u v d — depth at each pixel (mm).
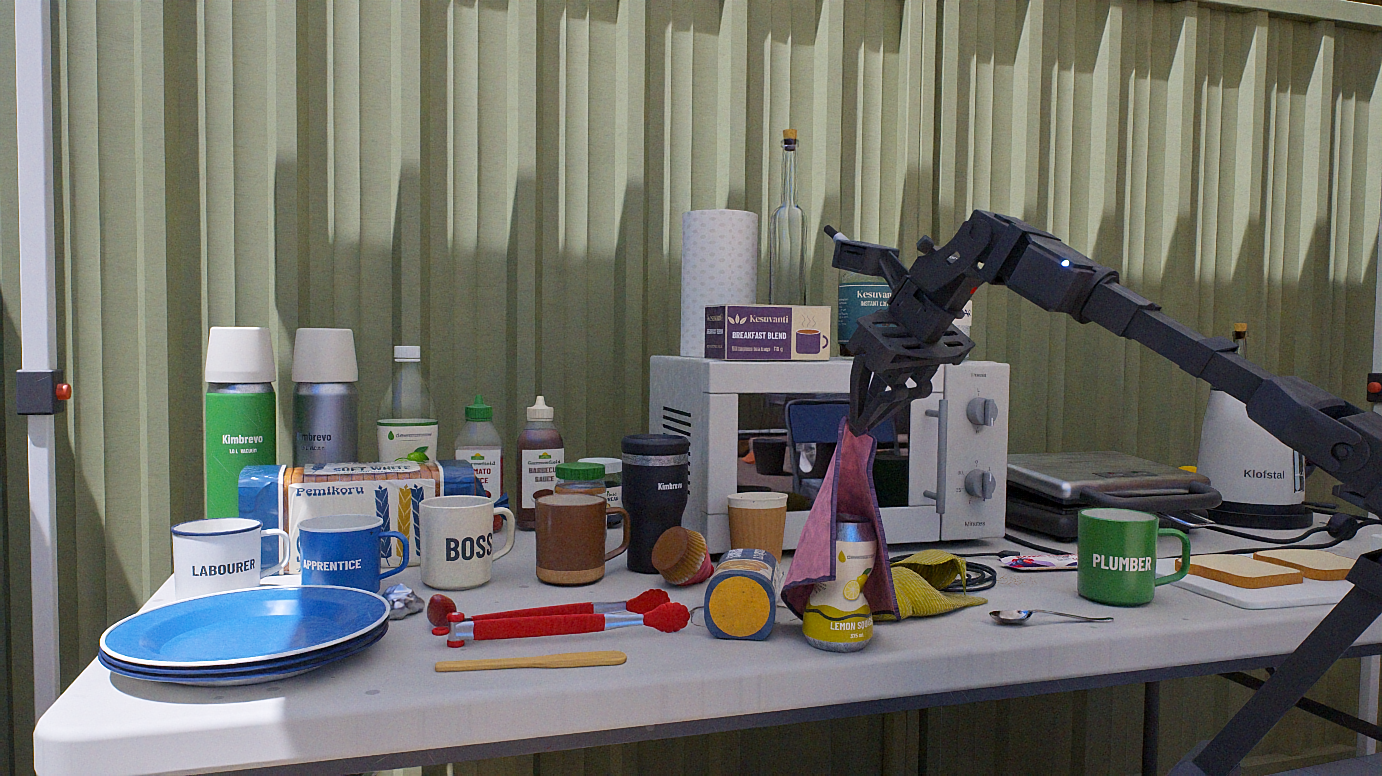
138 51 1481
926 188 1861
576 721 801
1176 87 2043
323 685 788
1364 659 2017
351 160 1592
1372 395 1990
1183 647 988
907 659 893
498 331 1675
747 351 1248
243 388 1267
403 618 979
